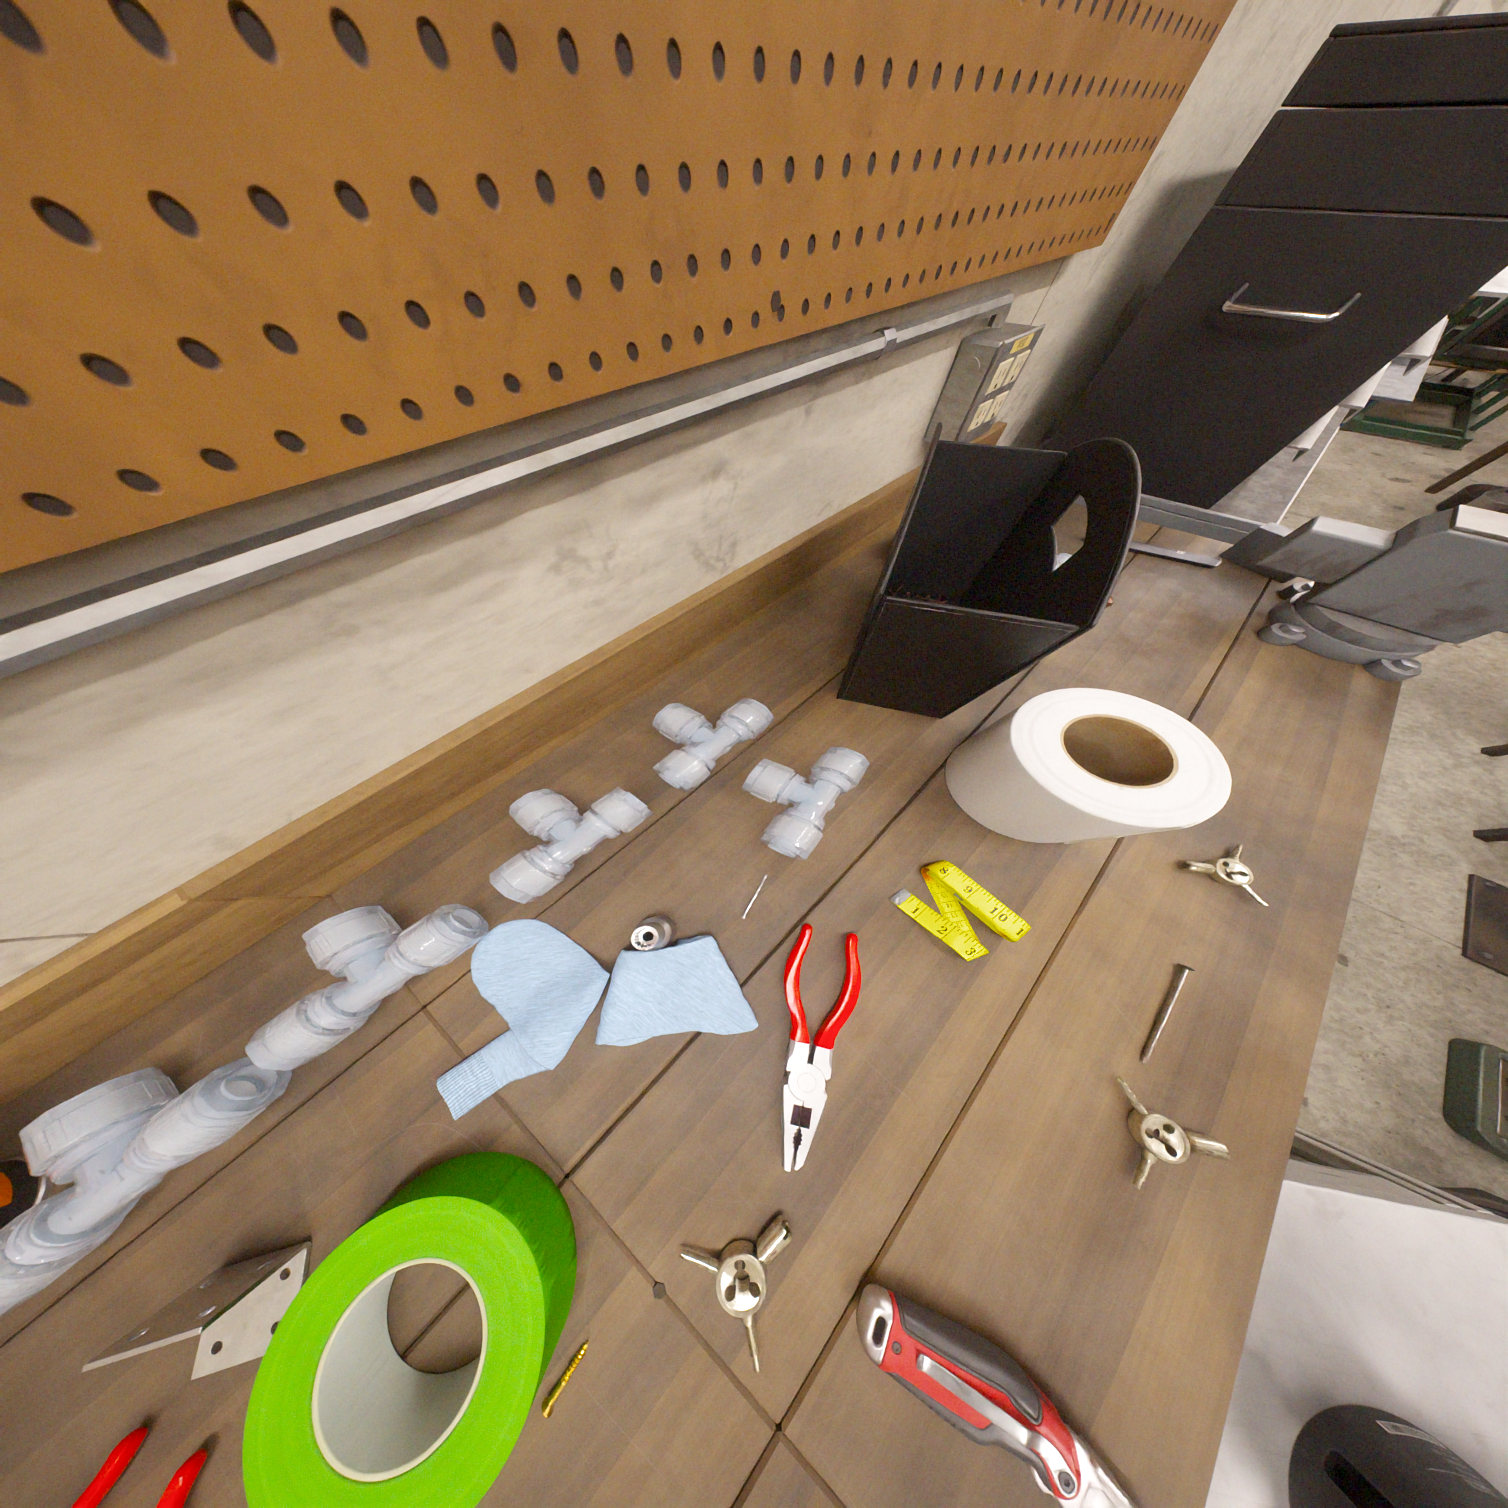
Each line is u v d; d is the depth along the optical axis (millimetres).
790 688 439
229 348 120
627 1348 202
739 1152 241
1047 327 516
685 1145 243
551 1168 238
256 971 295
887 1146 242
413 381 151
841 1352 201
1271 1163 237
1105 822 256
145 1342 177
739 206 182
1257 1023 273
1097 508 270
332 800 276
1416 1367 272
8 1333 207
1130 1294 211
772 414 307
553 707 349
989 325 410
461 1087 252
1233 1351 201
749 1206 229
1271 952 296
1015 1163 237
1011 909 314
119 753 184
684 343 208
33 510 117
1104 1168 236
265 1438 169
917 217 249
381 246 126
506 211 138
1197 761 270
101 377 110
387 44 105
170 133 95
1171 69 311
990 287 379
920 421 464
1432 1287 290
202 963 283
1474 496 2249
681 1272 216
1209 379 541
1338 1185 326
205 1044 271
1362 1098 904
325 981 291
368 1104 254
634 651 373
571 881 328
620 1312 209
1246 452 573
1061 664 456
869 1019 276
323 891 315
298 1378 177
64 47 83
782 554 433
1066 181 318
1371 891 1146
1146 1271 215
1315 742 396
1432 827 1247
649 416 227
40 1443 189
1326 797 364
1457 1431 258
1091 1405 192
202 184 102
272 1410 173
